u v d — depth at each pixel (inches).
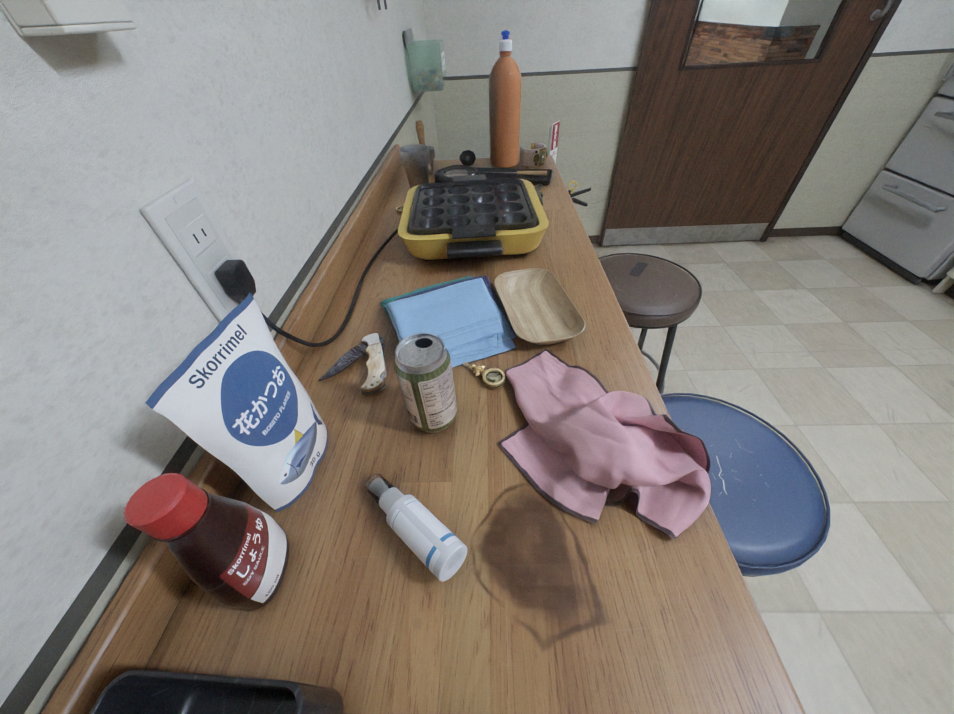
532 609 10.59
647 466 11.88
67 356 9.23
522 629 10.26
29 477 8.43
